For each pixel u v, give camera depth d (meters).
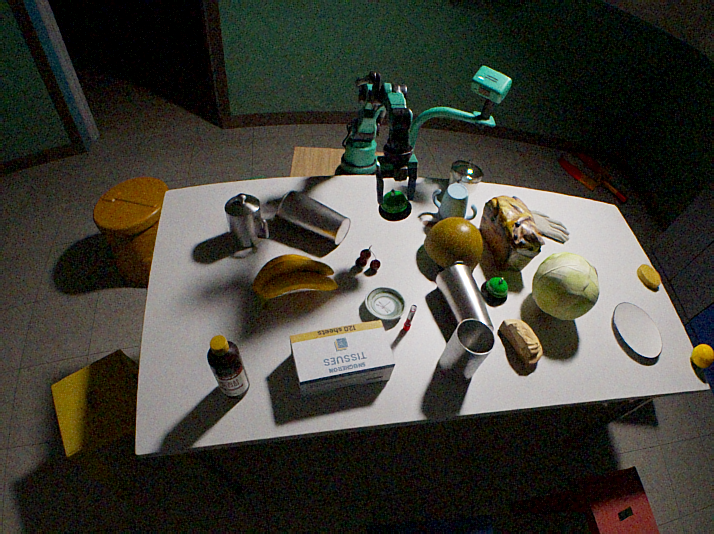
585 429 1.533
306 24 1.558
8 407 1.357
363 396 0.798
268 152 2.060
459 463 1.590
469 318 0.818
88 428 0.983
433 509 1.515
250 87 1.872
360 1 1.471
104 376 1.038
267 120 2.122
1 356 1.419
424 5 1.522
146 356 0.756
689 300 2.037
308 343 0.739
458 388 0.837
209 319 0.803
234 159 2.005
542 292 0.859
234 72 1.750
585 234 1.105
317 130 2.199
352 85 1.994
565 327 0.948
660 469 1.748
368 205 0.983
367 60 1.837
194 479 1.412
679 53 1.674
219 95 1.860
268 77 1.835
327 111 2.148
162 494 1.374
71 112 1.631
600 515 1.134
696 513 1.706
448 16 1.592
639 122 2.295
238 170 1.973
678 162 2.147
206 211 0.904
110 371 1.045
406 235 0.963
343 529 1.442
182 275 0.831
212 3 1.318
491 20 1.615
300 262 0.779
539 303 0.891
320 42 1.680
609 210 1.191
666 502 1.694
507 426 1.678
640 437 1.786
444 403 0.820
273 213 0.928
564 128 2.409
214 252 0.863
